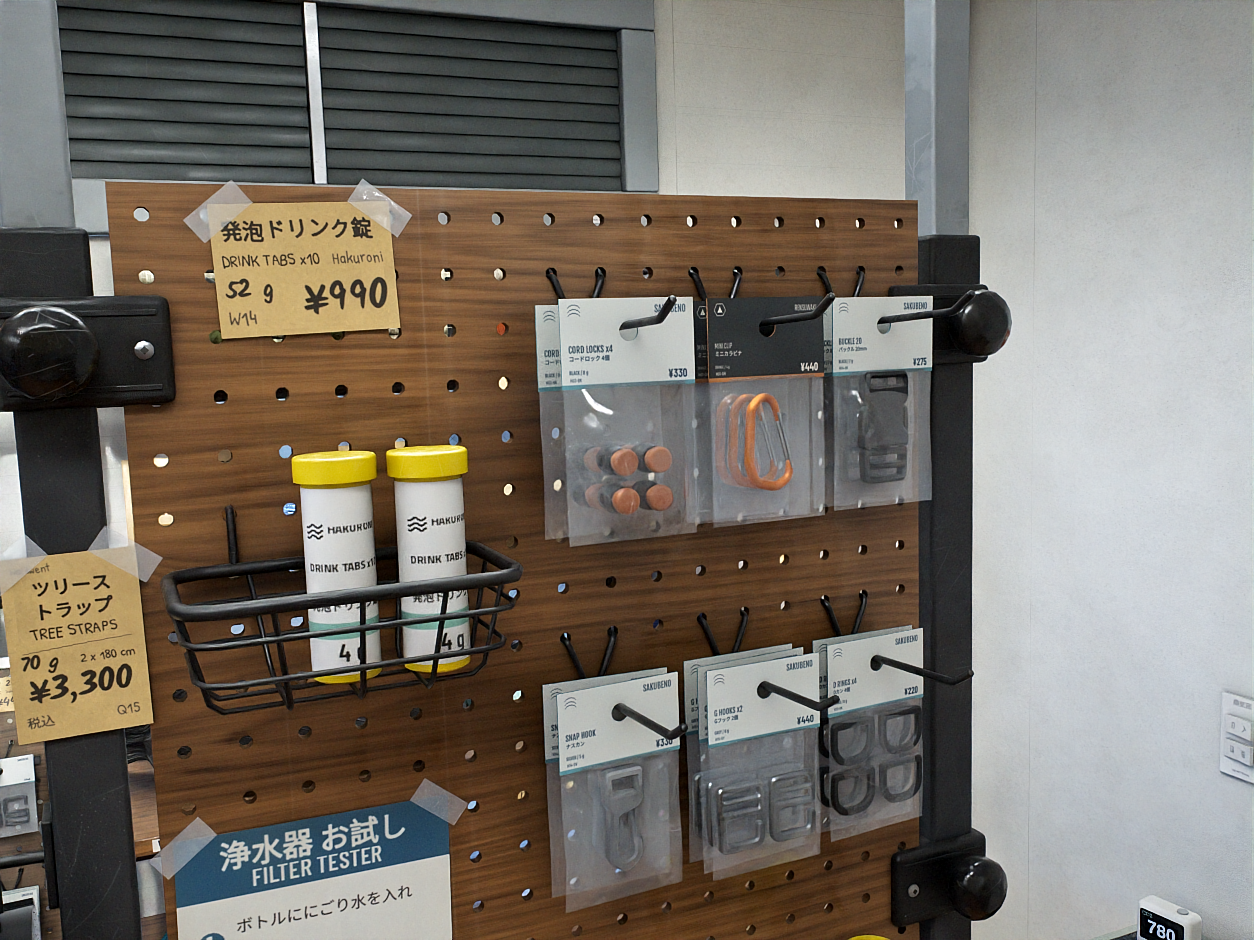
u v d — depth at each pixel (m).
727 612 0.595
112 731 0.477
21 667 0.459
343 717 0.516
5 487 1.493
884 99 1.999
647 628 0.576
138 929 0.489
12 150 0.444
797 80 1.924
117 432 1.542
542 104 1.738
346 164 1.625
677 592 0.581
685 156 1.851
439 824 0.539
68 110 1.475
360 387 0.506
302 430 0.497
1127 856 1.856
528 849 0.561
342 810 0.520
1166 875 1.788
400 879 0.534
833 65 1.950
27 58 0.443
